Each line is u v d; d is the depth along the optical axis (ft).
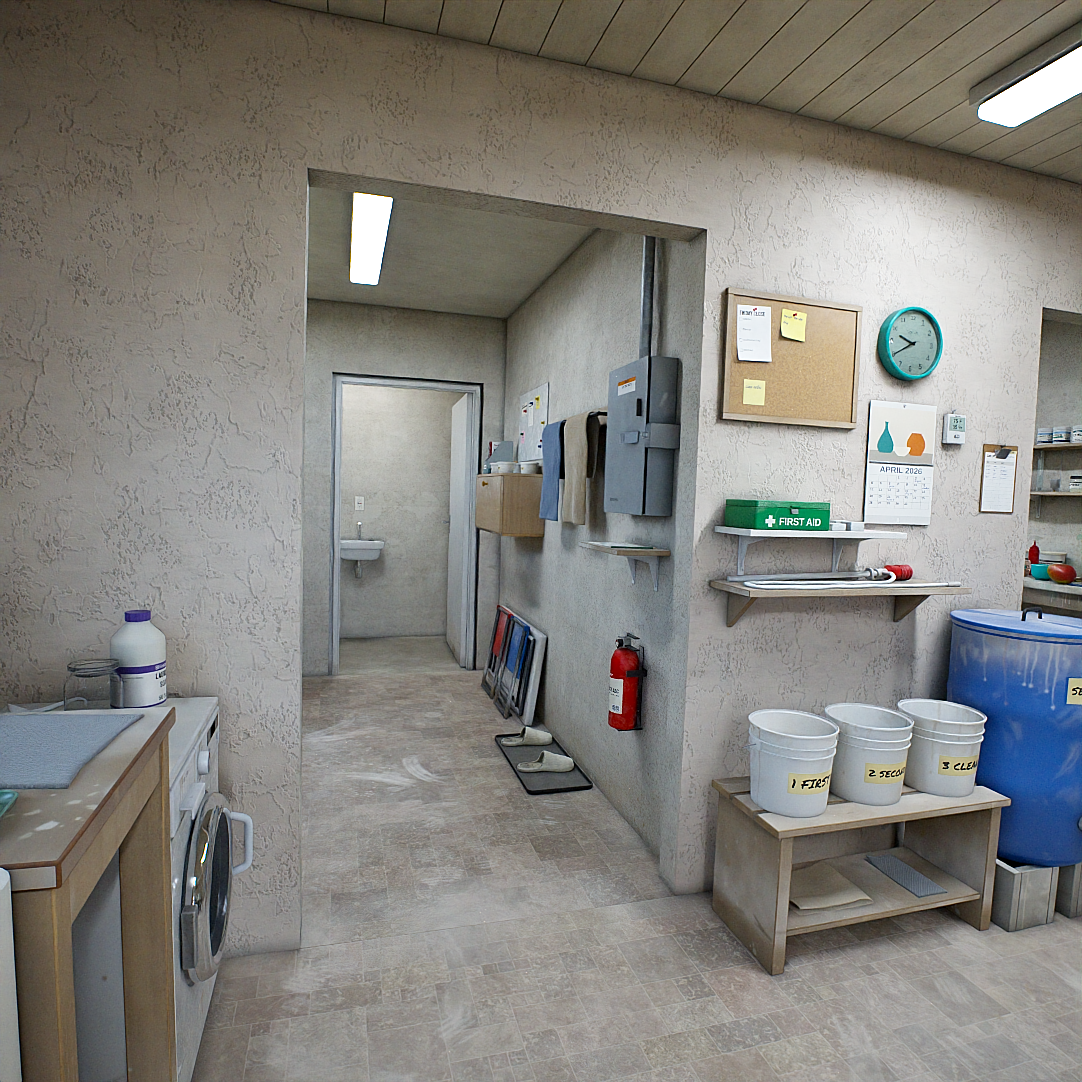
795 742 6.080
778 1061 5.084
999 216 7.832
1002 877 6.789
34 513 5.368
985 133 7.149
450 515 18.823
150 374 5.530
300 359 5.843
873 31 5.666
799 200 7.077
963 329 7.793
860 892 6.573
